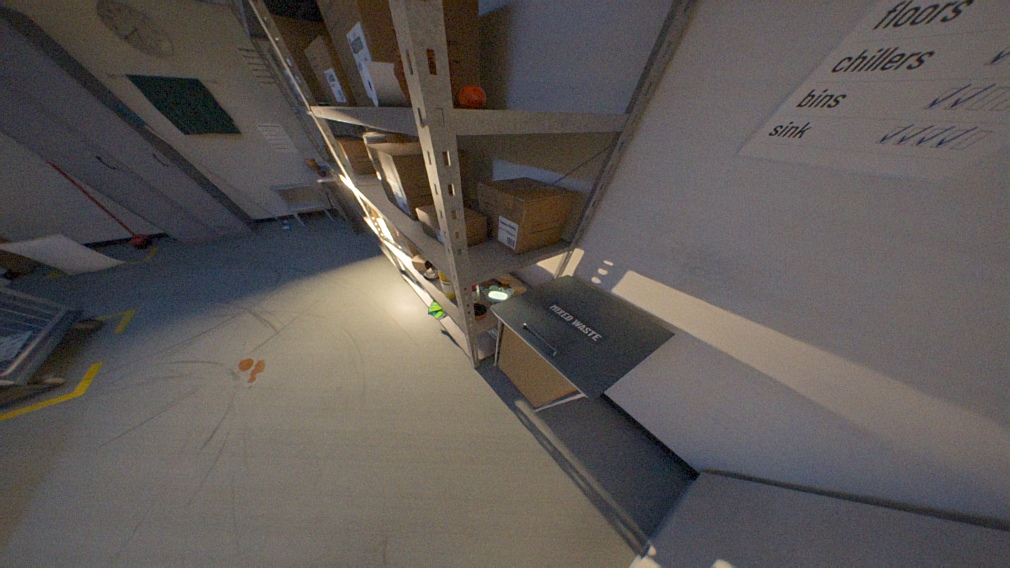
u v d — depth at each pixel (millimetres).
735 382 559
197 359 1254
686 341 603
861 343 362
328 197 2711
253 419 1020
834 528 449
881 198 284
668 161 430
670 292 565
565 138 565
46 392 1095
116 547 719
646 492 851
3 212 1804
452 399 1110
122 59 1595
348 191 1879
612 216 578
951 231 262
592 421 1044
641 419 969
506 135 710
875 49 241
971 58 212
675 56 354
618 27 386
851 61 254
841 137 282
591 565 710
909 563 357
